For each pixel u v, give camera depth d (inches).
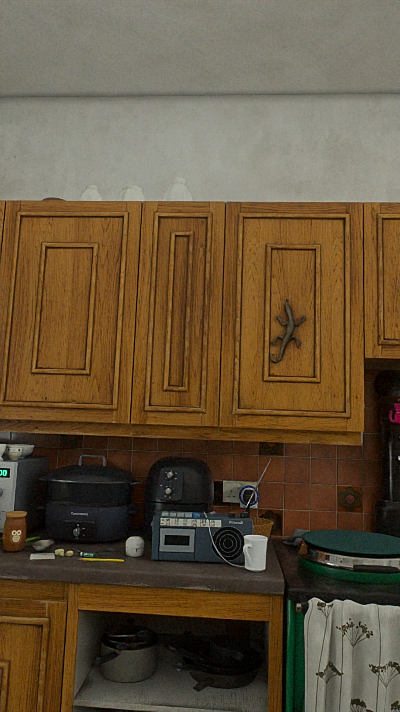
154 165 96.84
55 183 97.68
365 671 55.09
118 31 83.00
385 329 75.95
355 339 76.00
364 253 77.73
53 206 82.21
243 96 97.59
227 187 95.25
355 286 77.11
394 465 81.40
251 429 77.13
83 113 99.34
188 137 97.17
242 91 96.55
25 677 61.67
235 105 97.44
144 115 98.42
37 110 100.09
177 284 79.05
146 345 78.00
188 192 85.42
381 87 94.02
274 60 88.19
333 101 96.22
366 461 86.45
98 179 97.21
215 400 76.13
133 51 87.30
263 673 71.81
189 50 86.59
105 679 68.46
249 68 90.36
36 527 85.04
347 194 93.51
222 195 95.10
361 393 74.85
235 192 95.01
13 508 74.26
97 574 61.79
